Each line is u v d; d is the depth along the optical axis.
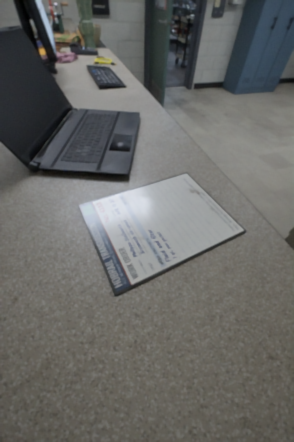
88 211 0.444
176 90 3.834
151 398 0.250
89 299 0.324
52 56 0.782
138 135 0.686
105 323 0.302
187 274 0.361
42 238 0.395
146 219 0.437
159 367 0.270
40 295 0.324
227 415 0.243
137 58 3.266
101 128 0.668
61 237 0.399
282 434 0.235
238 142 2.620
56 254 0.374
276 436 0.233
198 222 0.439
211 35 3.370
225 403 0.250
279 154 2.473
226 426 0.237
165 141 0.668
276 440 0.231
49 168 0.513
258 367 0.276
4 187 0.485
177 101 3.463
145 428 0.232
